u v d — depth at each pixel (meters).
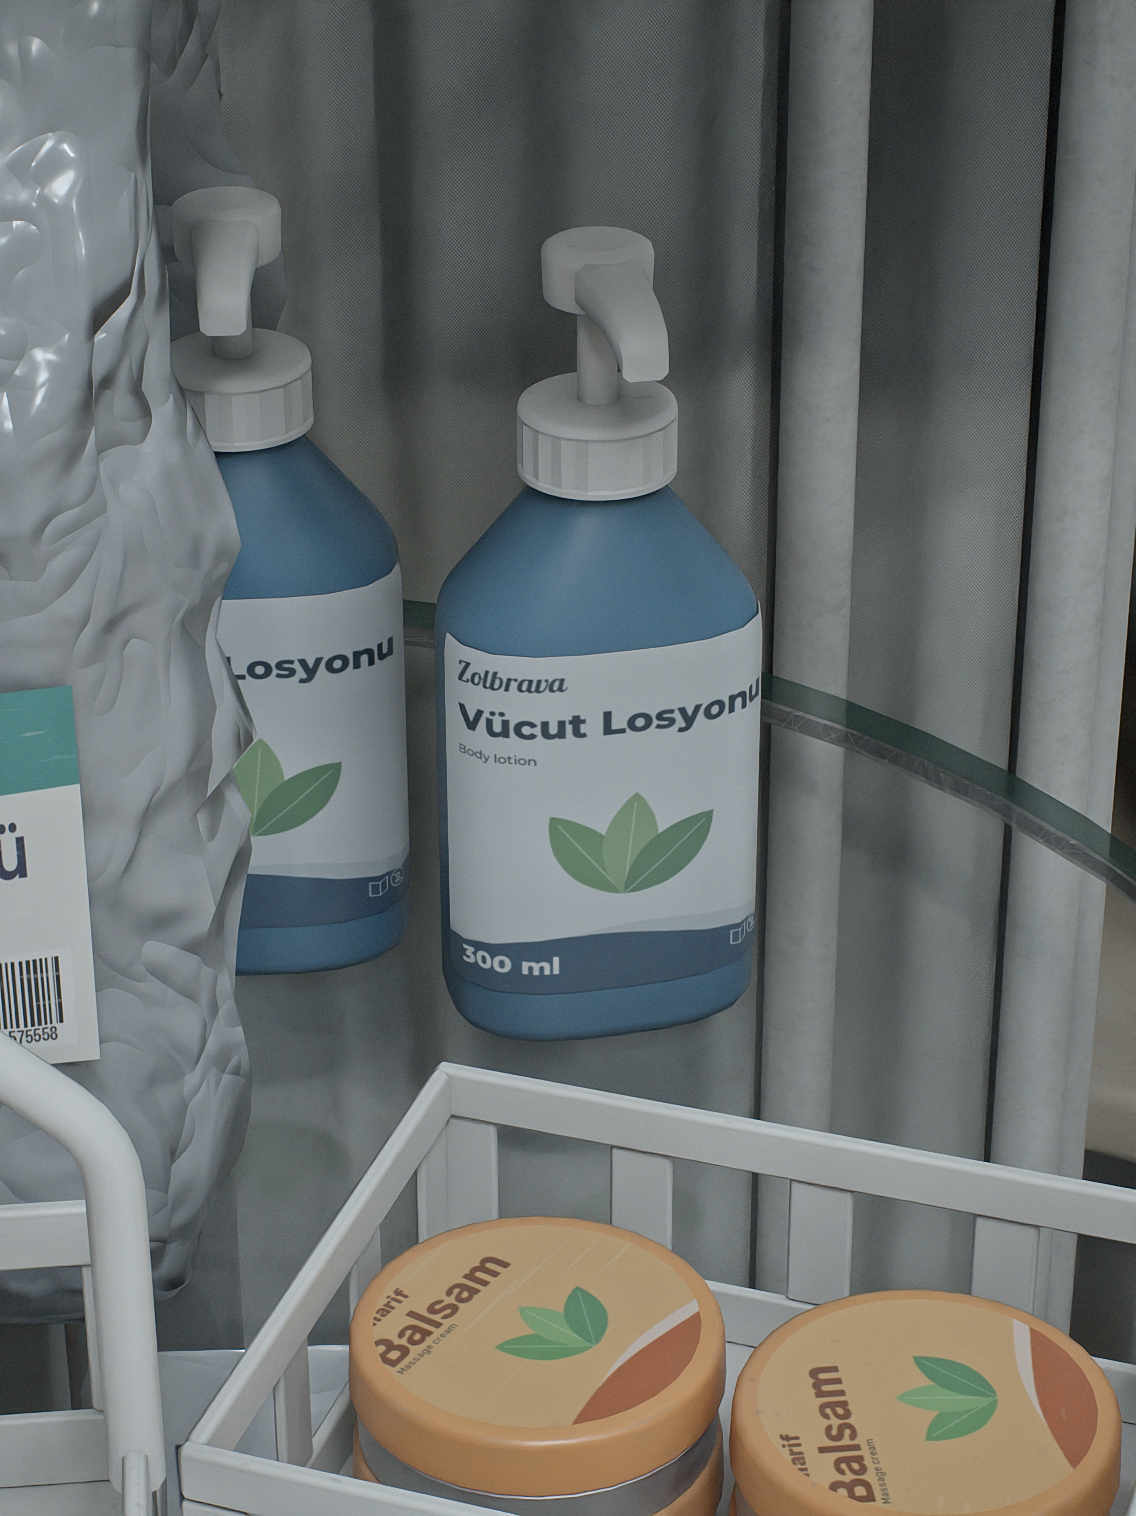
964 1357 0.582
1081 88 0.913
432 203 0.978
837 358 0.945
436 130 0.968
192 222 0.709
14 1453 0.616
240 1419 0.567
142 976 0.627
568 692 0.713
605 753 0.722
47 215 0.558
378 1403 0.576
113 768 0.602
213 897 0.625
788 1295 0.647
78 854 0.600
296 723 0.749
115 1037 0.626
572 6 0.935
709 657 0.718
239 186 0.725
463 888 0.742
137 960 0.625
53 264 0.559
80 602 0.581
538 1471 0.565
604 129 0.948
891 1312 0.593
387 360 1.019
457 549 1.028
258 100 0.997
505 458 1.013
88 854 0.605
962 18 0.927
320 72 0.978
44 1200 0.630
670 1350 0.584
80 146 0.559
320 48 0.974
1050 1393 0.574
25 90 0.556
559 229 0.967
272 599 0.735
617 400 0.709
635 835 0.733
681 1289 0.599
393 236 0.998
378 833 0.768
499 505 1.021
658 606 0.711
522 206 0.974
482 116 0.966
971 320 0.965
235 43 0.993
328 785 0.757
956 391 0.976
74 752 0.591
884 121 0.957
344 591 0.738
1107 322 0.943
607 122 0.948
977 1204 0.622
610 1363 0.581
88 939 0.607
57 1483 0.621
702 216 0.955
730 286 0.955
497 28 0.953
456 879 0.744
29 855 0.597
